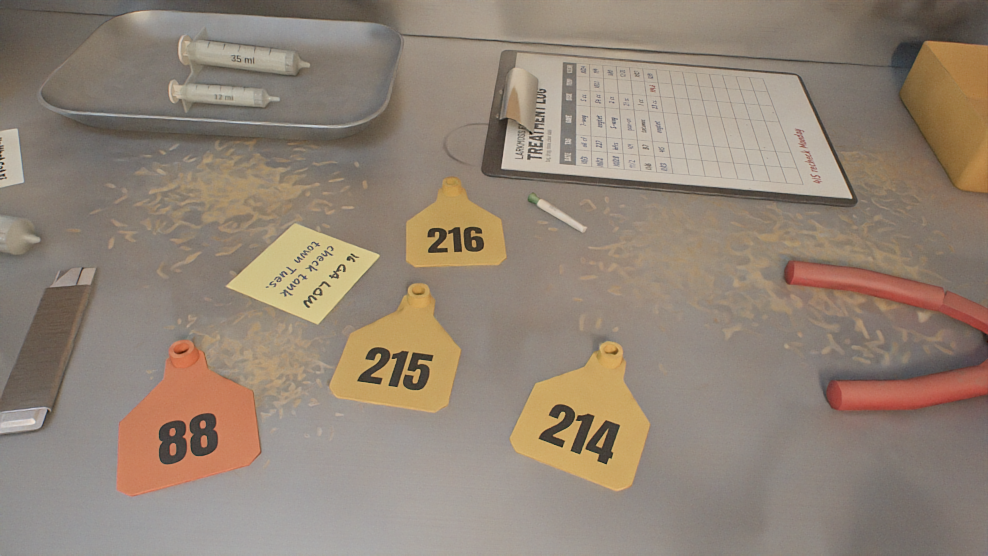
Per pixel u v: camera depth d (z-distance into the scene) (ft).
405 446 1.331
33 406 1.329
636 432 1.371
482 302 1.611
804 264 1.676
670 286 1.680
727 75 2.422
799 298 1.673
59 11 2.533
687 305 1.637
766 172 2.015
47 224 1.725
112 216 1.759
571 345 1.532
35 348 1.427
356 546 1.189
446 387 1.426
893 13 2.420
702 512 1.265
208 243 1.706
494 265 1.701
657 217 1.866
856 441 1.390
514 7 2.456
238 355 1.466
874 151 2.151
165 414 1.347
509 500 1.263
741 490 1.300
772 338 1.576
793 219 1.889
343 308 1.576
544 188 1.932
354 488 1.264
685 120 2.196
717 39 2.508
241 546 1.179
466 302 1.608
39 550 1.157
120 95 2.131
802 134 2.172
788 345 1.564
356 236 1.751
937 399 1.426
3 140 1.958
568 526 1.233
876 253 1.802
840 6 2.410
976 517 1.285
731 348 1.549
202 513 1.217
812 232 1.854
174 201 1.813
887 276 1.659
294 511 1.228
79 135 2.000
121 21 2.331
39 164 1.894
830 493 1.305
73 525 1.190
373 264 1.683
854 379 1.503
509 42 2.548
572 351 1.520
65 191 1.819
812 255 1.787
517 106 2.130
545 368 1.483
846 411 1.442
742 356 1.534
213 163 1.937
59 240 1.687
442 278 1.660
